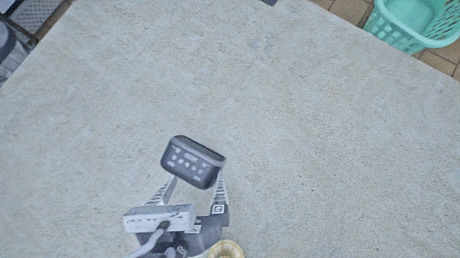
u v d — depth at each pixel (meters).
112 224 0.523
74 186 0.541
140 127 0.561
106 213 0.528
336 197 0.519
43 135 0.565
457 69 1.303
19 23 1.326
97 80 0.587
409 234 0.500
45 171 0.549
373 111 0.551
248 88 0.571
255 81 0.573
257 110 0.560
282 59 0.581
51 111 0.576
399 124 0.543
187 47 0.595
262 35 0.595
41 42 0.611
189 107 0.567
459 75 1.297
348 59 0.576
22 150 0.560
